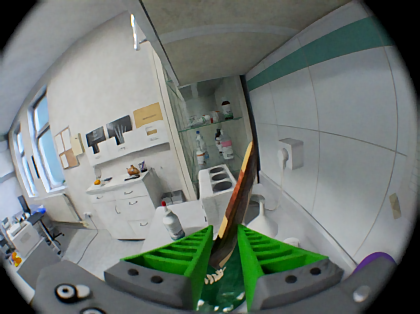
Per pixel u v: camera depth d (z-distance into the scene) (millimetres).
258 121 587
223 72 493
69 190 1666
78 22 696
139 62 1272
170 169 1621
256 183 723
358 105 114
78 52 1100
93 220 1828
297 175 372
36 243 497
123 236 1503
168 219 436
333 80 152
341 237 171
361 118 115
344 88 133
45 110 1396
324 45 128
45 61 854
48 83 1142
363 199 123
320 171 261
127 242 1571
